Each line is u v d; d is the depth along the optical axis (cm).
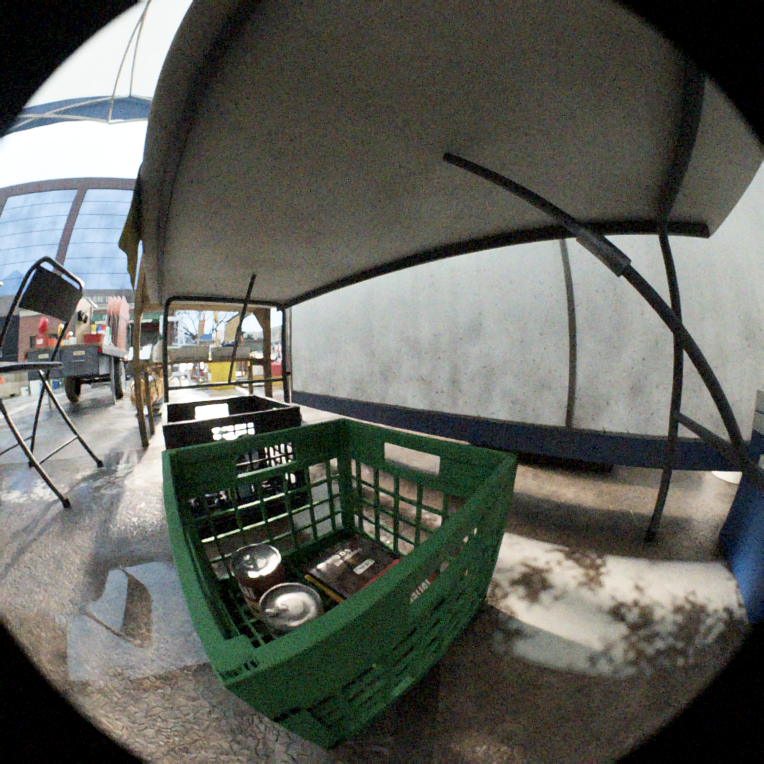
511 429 70.2
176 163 18.3
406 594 11.1
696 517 24.4
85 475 48.7
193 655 14.4
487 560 25.0
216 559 29.3
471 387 78.9
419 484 36.8
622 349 46.3
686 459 32.1
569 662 13.0
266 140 21.9
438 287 83.7
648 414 41.7
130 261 34.3
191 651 14.9
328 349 128.6
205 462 30.1
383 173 32.4
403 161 29.3
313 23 5.8
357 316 112.0
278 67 10.6
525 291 64.0
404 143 25.2
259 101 14.8
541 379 63.2
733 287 17.6
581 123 13.7
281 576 27.4
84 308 154.8
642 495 44.9
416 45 9.2
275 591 22.8
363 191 37.5
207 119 14.8
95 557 21.7
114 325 215.7
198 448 28.9
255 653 5.4
